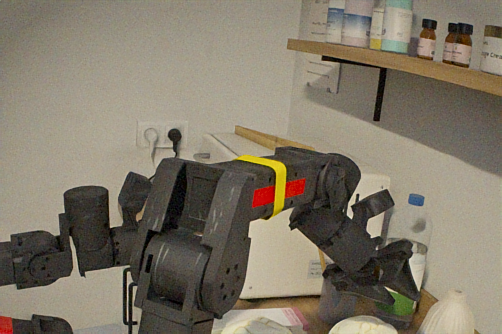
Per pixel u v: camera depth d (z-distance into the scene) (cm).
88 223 75.3
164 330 49.4
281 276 116.4
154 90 160.8
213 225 46.8
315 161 64.1
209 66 162.9
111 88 156.1
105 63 152.0
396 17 96.5
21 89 146.7
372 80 132.6
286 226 111.6
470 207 105.8
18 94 147.1
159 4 149.0
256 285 115.5
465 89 102.5
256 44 164.3
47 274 75.6
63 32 143.5
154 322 49.8
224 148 120.5
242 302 118.3
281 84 173.0
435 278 118.2
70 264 76.1
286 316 112.2
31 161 157.3
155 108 163.4
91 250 77.6
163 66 158.3
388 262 74.0
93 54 149.6
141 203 78.0
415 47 115.1
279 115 177.6
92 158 163.7
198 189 49.5
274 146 121.7
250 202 48.0
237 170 48.2
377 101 129.4
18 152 154.7
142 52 154.2
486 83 70.8
